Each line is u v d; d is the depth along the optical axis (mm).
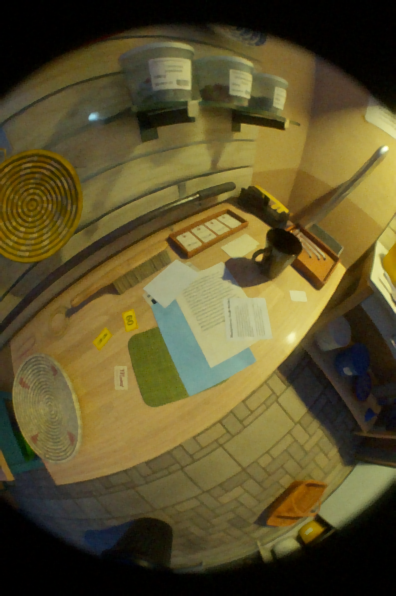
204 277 392
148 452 217
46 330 349
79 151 182
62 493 422
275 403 900
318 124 322
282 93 126
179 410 260
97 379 290
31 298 278
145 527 310
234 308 349
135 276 381
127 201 351
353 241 590
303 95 203
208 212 526
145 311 361
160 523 387
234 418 884
